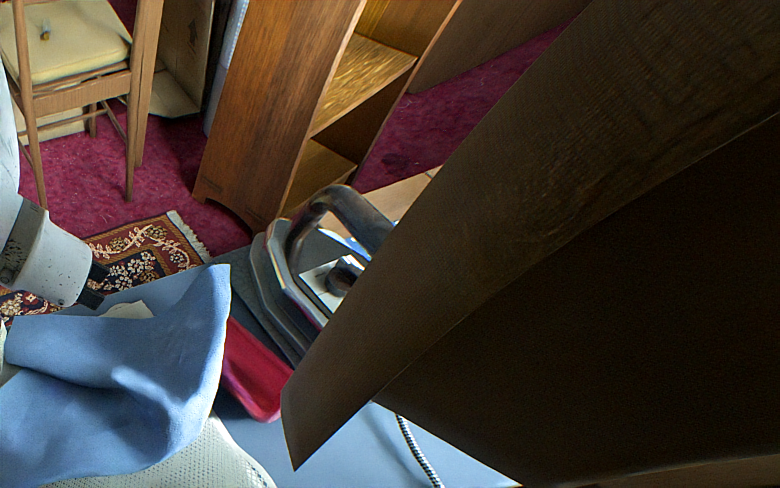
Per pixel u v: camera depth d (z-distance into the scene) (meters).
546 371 0.269
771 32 0.145
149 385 0.509
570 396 0.272
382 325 0.232
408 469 0.502
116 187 1.965
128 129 1.703
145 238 1.826
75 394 0.543
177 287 0.617
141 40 1.489
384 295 0.231
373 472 0.500
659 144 0.152
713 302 0.230
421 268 0.209
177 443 0.491
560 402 0.276
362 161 1.812
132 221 1.863
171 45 2.161
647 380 0.253
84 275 0.452
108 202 1.927
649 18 0.161
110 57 1.537
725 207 0.214
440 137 2.019
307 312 0.526
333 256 0.554
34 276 0.438
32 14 1.614
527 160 0.175
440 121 2.058
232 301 0.605
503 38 2.129
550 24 2.176
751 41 0.146
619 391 0.260
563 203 0.165
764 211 0.213
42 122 2.031
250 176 1.668
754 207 0.213
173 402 0.496
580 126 0.165
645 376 0.252
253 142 1.591
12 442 0.512
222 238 1.826
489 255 0.181
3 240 0.418
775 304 0.225
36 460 0.499
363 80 1.568
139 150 1.955
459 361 0.290
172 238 1.821
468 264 0.188
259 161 1.610
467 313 0.188
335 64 1.325
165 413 0.490
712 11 0.152
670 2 0.159
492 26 2.074
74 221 1.882
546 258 0.238
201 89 2.046
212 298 0.506
